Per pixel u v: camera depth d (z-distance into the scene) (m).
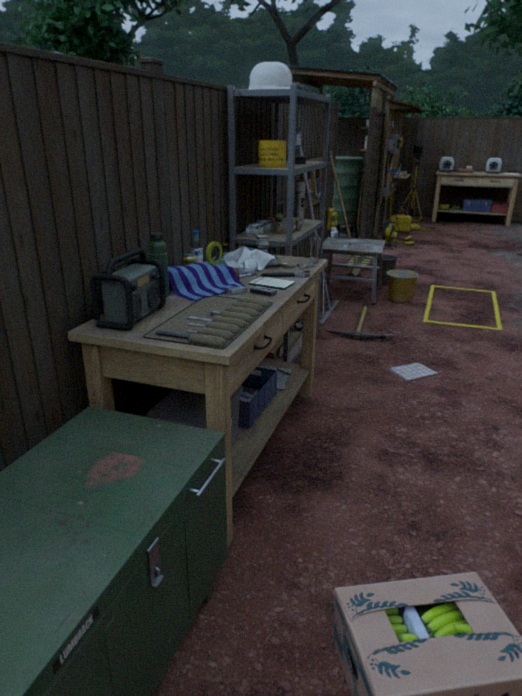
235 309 2.109
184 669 1.645
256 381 2.925
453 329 4.481
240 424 2.579
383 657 1.445
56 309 1.897
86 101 1.896
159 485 1.508
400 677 1.391
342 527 2.240
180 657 1.683
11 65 1.561
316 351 4.014
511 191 9.504
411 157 9.986
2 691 0.954
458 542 2.163
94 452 1.660
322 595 1.914
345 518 2.292
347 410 3.177
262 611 1.847
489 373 3.671
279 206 4.248
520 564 2.056
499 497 2.431
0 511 1.402
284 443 2.840
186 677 1.622
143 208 2.351
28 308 1.762
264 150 3.078
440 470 2.623
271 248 4.202
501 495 2.444
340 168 7.424
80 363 2.071
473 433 2.946
